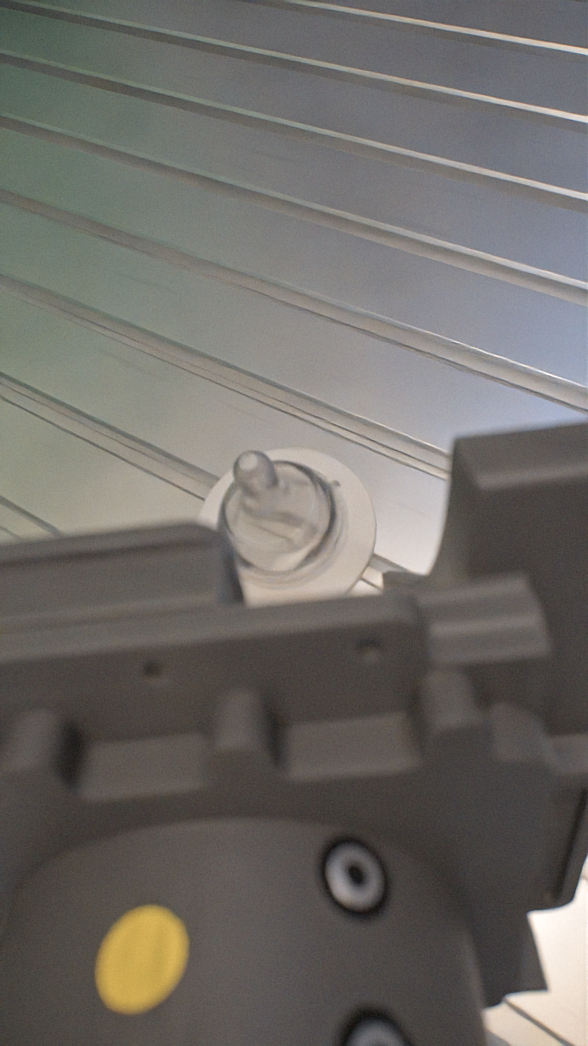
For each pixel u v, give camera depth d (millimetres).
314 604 61
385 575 172
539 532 78
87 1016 59
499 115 327
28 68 409
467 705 61
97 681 63
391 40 354
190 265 318
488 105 326
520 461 75
